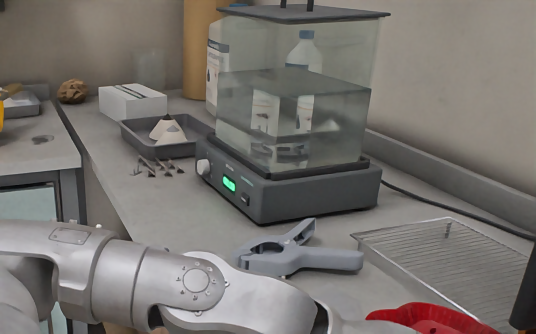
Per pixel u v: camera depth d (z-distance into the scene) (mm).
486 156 954
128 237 2094
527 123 872
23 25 1682
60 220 1989
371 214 923
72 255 359
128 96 1463
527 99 867
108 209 2022
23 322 274
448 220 897
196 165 1088
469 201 958
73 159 1235
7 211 1262
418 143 1105
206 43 1633
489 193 916
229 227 887
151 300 345
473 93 963
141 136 1353
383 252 802
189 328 340
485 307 621
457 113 1002
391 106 1167
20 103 1713
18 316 276
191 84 1707
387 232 861
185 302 339
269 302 328
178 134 1225
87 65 1784
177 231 877
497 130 926
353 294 703
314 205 890
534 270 364
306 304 334
